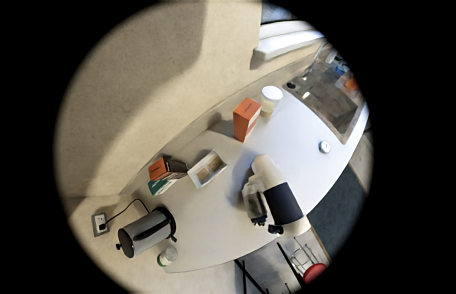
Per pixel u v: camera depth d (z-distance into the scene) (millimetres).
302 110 318
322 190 223
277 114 352
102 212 264
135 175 381
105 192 313
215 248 282
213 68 207
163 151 371
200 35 118
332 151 237
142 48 91
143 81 143
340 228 508
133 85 136
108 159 220
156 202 409
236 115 222
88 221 184
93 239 159
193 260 284
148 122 237
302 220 127
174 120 297
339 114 331
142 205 432
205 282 373
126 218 361
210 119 386
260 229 263
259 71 291
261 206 222
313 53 275
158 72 147
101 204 282
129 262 211
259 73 301
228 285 440
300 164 278
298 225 124
